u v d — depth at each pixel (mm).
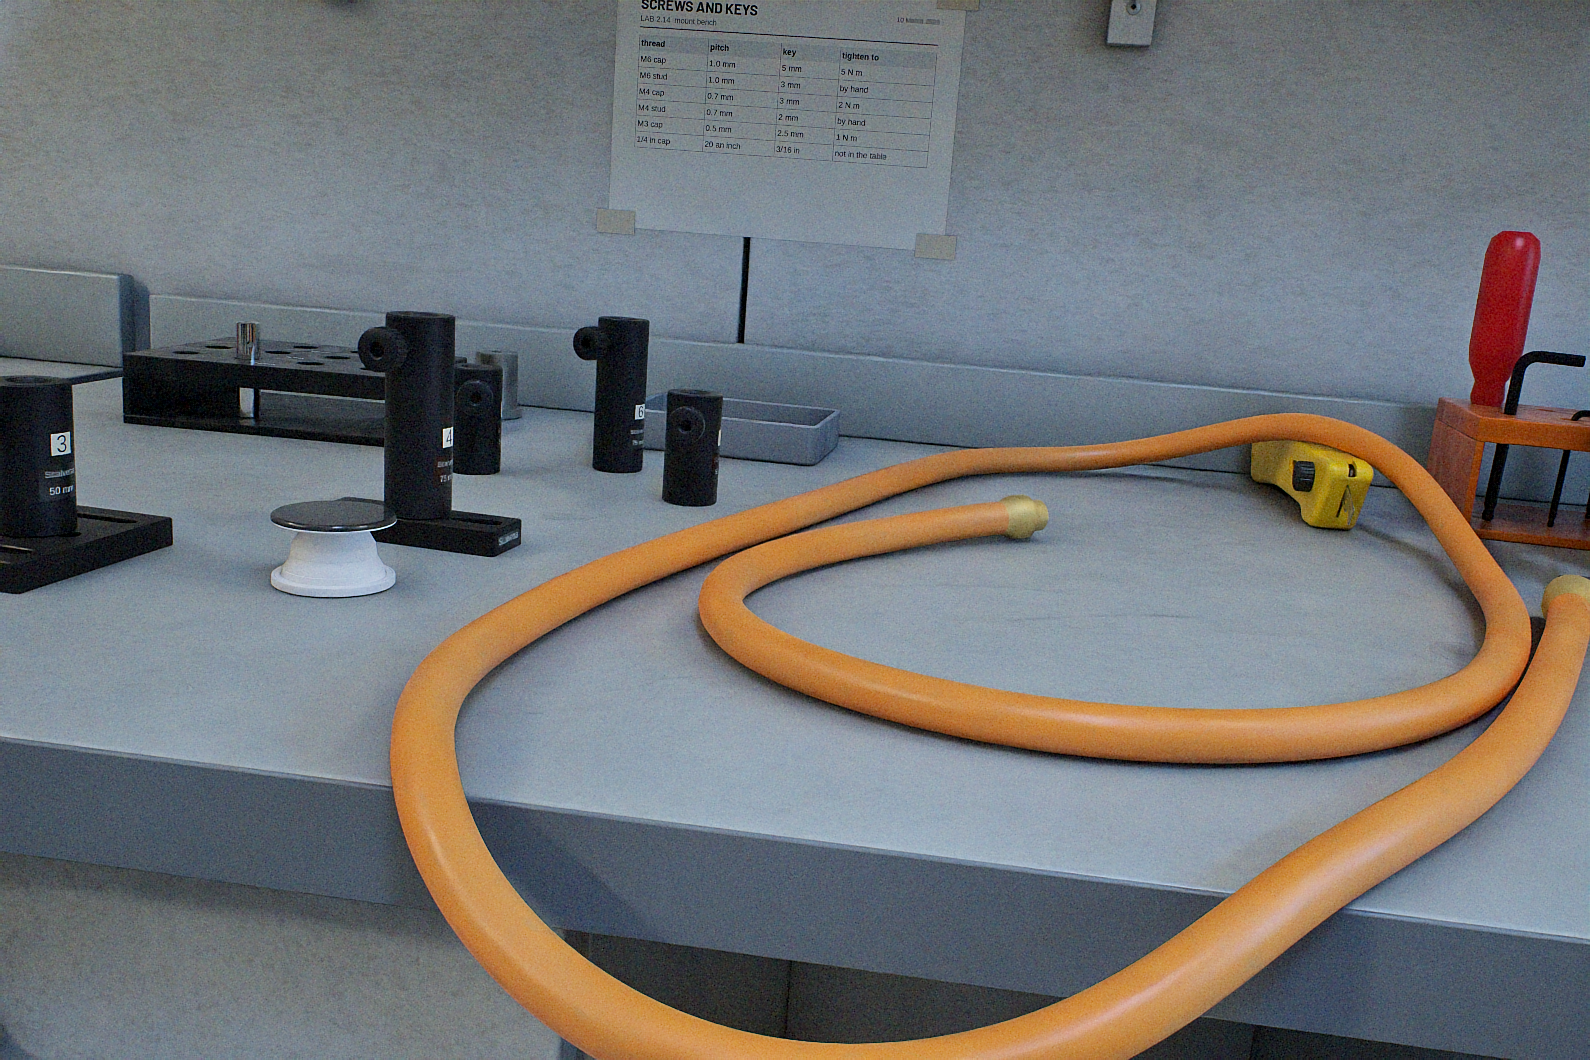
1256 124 826
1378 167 822
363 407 813
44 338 930
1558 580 540
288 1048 374
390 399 521
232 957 371
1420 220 825
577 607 443
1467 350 837
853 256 873
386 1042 370
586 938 377
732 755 351
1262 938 273
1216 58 822
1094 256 854
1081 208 849
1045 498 722
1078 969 305
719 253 884
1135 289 855
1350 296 839
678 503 638
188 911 370
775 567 505
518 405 898
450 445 532
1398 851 299
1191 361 859
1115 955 304
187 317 914
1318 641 495
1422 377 843
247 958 370
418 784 300
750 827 312
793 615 478
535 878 318
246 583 466
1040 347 869
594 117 877
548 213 893
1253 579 580
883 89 850
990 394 855
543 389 892
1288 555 631
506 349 890
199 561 488
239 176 915
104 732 336
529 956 271
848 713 387
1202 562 604
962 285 868
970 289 868
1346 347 845
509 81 879
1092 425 851
